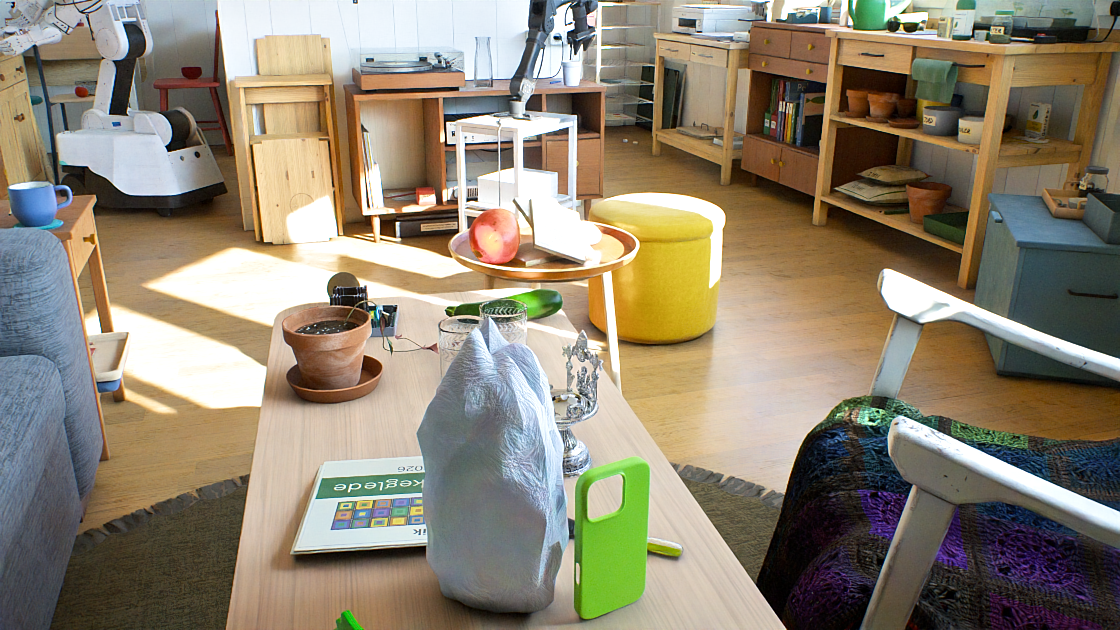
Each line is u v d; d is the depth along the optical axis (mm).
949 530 1098
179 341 2838
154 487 2026
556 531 821
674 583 901
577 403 1120
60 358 1747
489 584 831
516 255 2144
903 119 3717
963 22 3220
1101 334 2481
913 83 4079
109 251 3766
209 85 5600
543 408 787
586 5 3715
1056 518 889
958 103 3787
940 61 3247
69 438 1792
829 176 4107
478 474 789
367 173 3836
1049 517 892
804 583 1085
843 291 3305
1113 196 2597
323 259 3666
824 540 1157
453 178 4268
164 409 2392
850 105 3922
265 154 3801
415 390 1321
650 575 913
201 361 2691
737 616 855
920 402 2441
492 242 2056
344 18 3920
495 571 824
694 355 2742
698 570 921
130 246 3837
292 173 3842
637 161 5639
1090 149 3286
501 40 4155
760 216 4344
